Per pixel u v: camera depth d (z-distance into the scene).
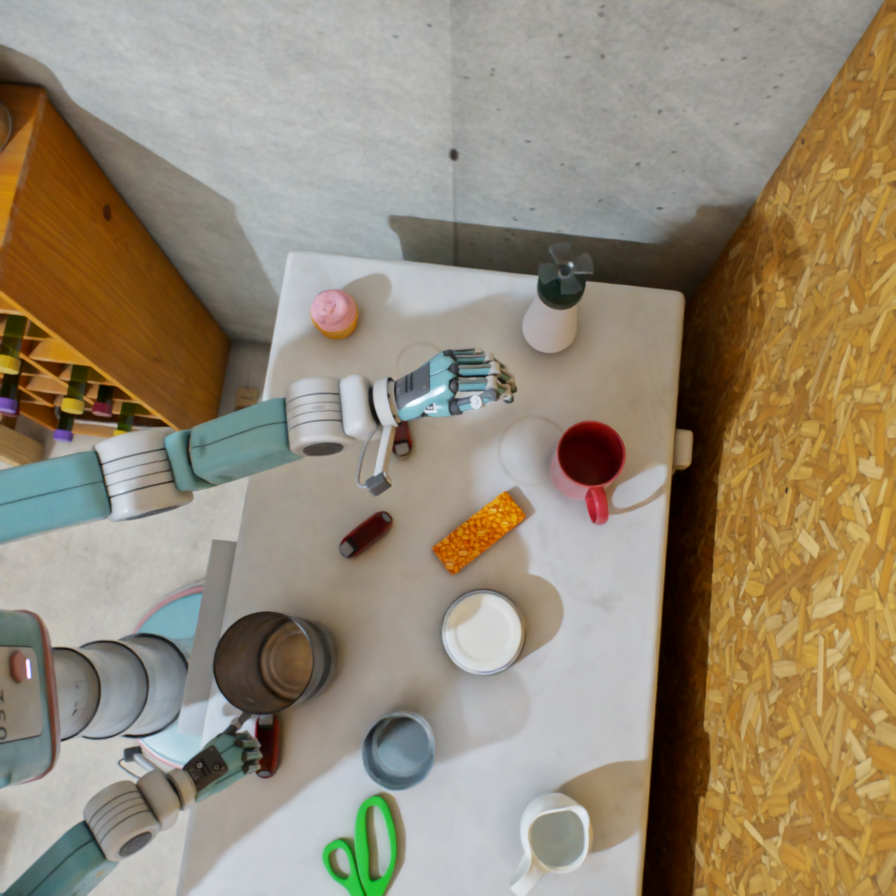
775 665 0.916
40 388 1.623
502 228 1.375
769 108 1.015
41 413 1.915
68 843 0.896
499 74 1.014
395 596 1.119
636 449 1.160
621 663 1.101
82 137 1.263
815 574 0.839
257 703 0.973
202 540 1.986
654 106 1.037
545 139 1.128
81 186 1.283
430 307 1.202
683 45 0.930
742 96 1.000
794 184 1.046
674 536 1.447
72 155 1.245
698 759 1.157
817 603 0.825
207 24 0.989
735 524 1.116
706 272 1.441
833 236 0.899
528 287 1.208
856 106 0.876
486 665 1.054
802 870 0.782
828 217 0.919
